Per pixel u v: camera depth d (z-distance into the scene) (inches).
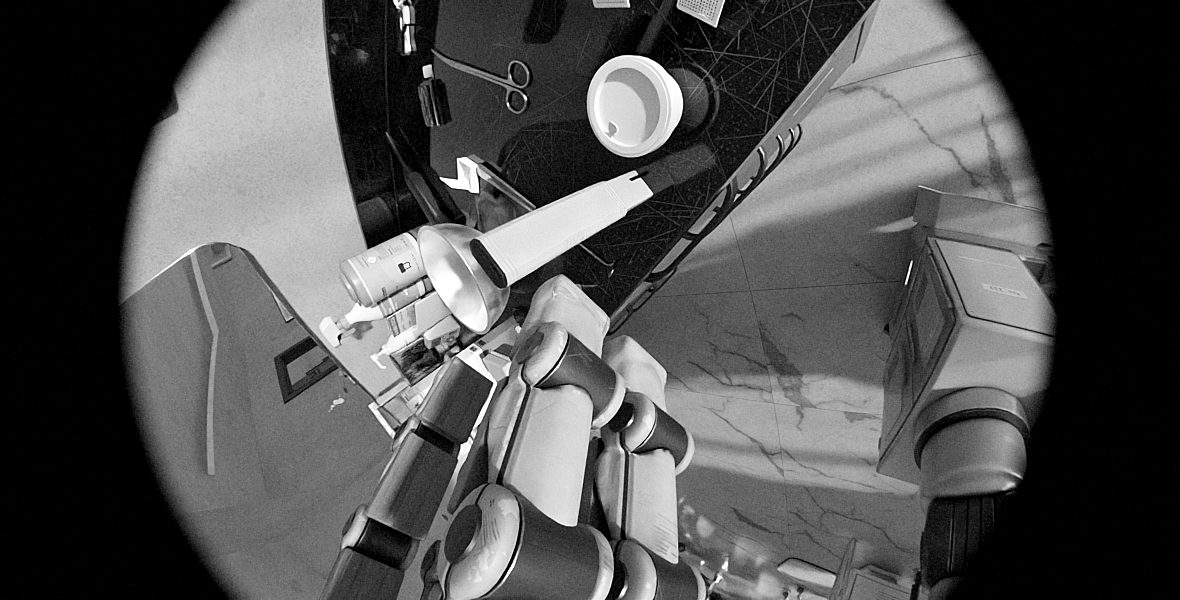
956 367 12.76
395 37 13.01
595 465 2.63
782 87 5.75
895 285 31.15
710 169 7.89
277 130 13.13
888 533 46.91
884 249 30.38
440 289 19.25
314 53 11.73
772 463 60.65
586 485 2.55
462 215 17.72
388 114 17.51
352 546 2.56
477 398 4.45
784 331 44.87
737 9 5.33
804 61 5.17
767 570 87.82
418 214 22.09
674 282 54.06
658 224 9.86
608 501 2.30
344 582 2.22
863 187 28.98
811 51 4.97
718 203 23.66
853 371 39.92
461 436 3.98
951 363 12.93
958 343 12.29
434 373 26.14
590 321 3.00
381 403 44.15
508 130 11.79
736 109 6.66
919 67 19.07
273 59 10.22
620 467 2.49
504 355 24.97
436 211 18.38
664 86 6.00
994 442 9.41
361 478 79.94
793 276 39.93
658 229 9.96
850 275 34.61
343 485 72.10
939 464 11.60
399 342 36.21
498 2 8.67
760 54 5.64
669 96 6.06
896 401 20.01
